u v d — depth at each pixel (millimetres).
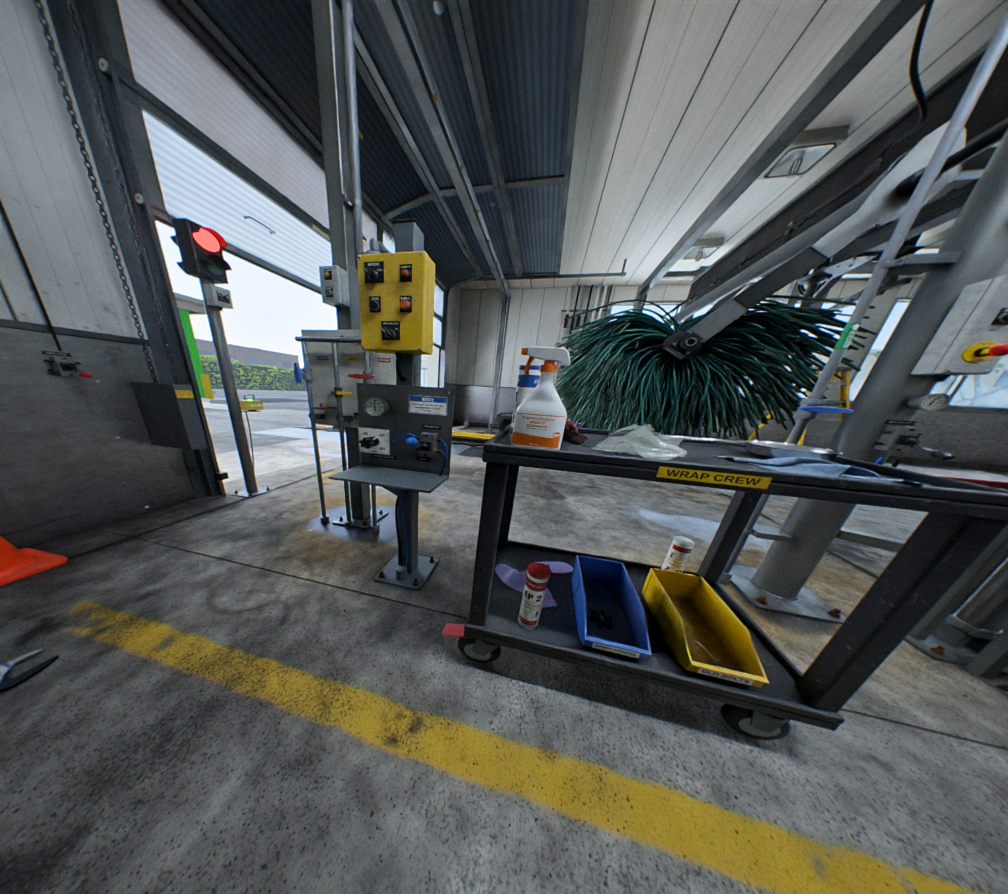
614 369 1592
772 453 585
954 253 708
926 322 760
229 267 1388
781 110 1805
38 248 1031
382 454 929
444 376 5212
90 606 860
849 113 1799
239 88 1473
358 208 1032
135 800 475
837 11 1347
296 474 2208
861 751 603
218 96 1400
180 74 1263
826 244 1100
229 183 1513
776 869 442
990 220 677
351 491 1449
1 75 915
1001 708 712
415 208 2640
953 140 668
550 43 1400
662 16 1399
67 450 1174
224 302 1400
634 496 2153
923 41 1436
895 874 444
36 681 646
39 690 628
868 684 755
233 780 505
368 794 497
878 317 4059
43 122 998
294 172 1831
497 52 1450
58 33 994
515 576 870
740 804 512
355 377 1108
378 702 643
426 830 460
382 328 699
